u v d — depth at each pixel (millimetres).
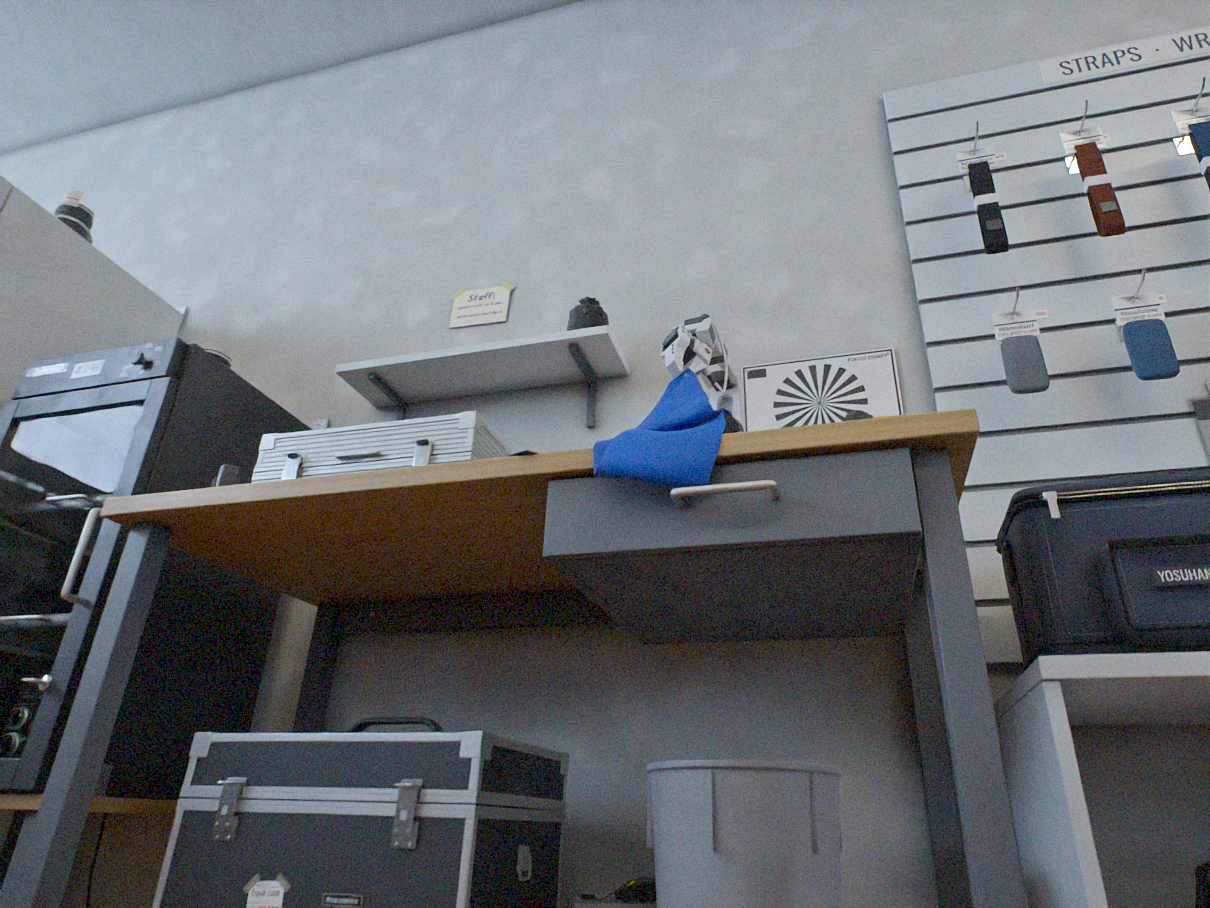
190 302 2158
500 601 1437
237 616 1455
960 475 916
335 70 2465
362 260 2033
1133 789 1089
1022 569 1023
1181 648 892
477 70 2254
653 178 1867
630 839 1243
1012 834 681
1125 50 1612
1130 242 1423
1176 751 1095
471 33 2344
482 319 1816
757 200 1747
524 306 1804
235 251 2202
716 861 827
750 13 2029
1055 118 1588
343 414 1815
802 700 1262
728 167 1815
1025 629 1029
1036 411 1336
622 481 922
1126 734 1120
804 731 1241
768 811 837
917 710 1151
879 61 1827
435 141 2165
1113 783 1099
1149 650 901
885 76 1801
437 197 2059
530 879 1030
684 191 1821
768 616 1124
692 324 1139
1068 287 1419
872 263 1589
